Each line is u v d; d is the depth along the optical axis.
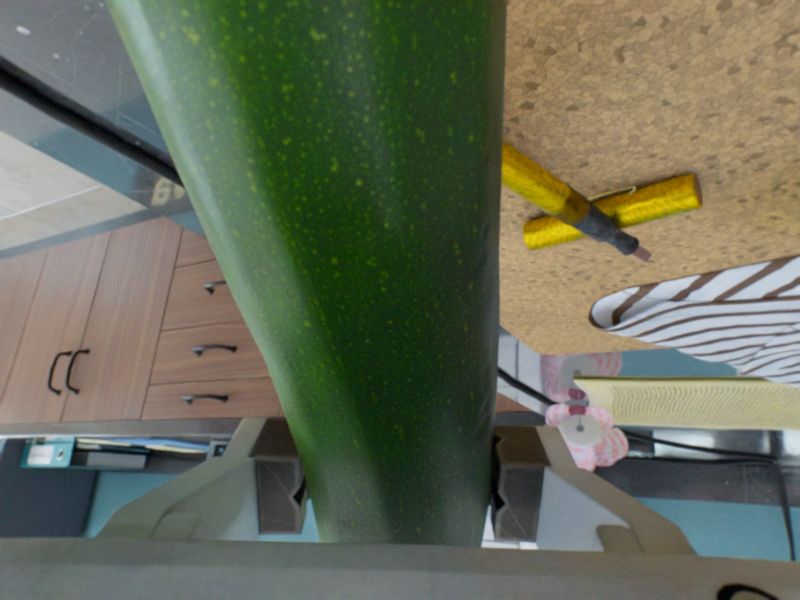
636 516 0.093
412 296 0.074
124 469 2.270
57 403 1.812
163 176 0.248
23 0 0.171
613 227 0.227
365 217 0.067
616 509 0.095
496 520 0.112
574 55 0.170
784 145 0.204
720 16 0.154
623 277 0.321
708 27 0.158
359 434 0.086
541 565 0.072
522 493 0.110
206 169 0.068
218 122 0.062
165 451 2.138
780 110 0.187
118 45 0.184
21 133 0.235
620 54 0.168
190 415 1.497
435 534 0.099
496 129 0.075
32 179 1.896
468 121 0.068
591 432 0.677
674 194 0.219
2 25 0.181
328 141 0.062
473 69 0.065
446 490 0.095
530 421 1.035
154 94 0.066
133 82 0.200
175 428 1.496
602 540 0.088
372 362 0.079
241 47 0.056
